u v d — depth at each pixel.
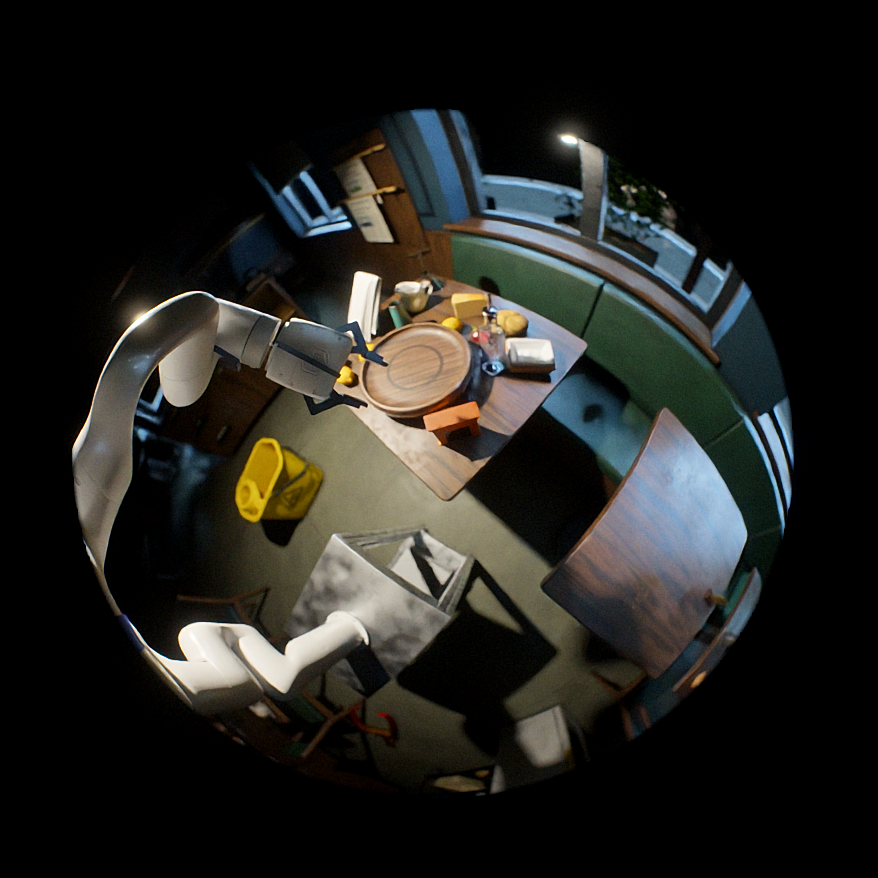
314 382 0.281
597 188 0.196
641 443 0.675
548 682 0.779
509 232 0.594
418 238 0.909
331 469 1.487
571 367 0.531
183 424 1.125
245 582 1.438
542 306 0.746
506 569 1.089
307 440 1.608
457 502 1.246
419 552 1.012
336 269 1.967
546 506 1.129
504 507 1.182
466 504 1.232
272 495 1.073
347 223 1.131
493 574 1.097
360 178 0.493
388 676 0.386
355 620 0.440
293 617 0.482
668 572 0.321
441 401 0.510
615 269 0.443
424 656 1.021
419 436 0.573
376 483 1.383
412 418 0.590
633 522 0.394
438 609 0.426
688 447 0.383
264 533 1.502
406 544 1.098
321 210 1.094
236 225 0.978
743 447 0.271
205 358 0.145
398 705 0.903
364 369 0.595
